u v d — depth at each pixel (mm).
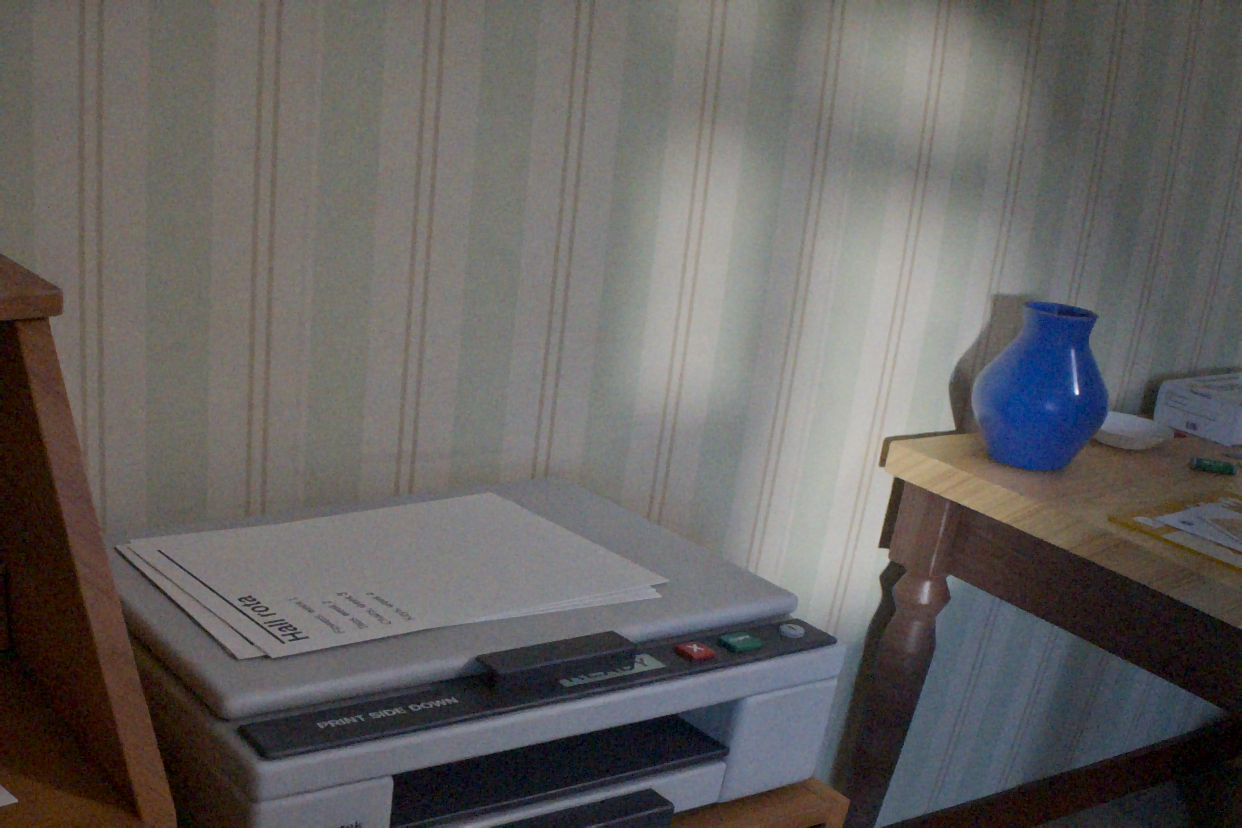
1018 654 1857
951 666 1807
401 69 1153
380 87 1154
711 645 1020
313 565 1086
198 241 1162
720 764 1037
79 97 1068
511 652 966
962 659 1810
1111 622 1365
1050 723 1970
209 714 924
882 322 1483
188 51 1081
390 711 922
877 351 1500
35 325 866
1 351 900
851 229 1409
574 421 1390
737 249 1367
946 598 1582
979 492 1438
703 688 992
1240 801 1909
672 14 1219
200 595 1031
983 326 1546
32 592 939
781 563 1591
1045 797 2033
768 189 1348
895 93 1351
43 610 924
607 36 1206
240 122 1126
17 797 846
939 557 1538
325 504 1327
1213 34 1484
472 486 1380
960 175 1432
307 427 1283
